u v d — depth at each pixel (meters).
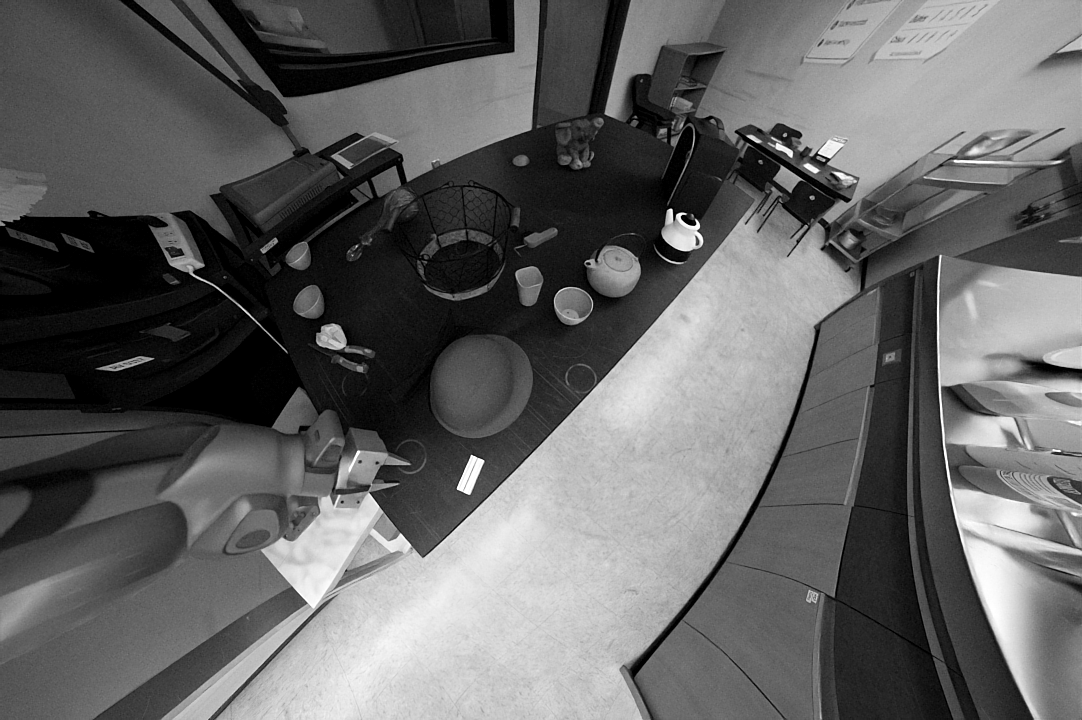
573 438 1.558
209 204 0.889
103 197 0.789
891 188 2.358
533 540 1.334
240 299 0.808
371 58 0.966
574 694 0.989
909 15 1.989
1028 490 0.618
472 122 1.665
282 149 0.935
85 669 0.525
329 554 0.565
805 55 2.229
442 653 1.031
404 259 0.847
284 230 0.776
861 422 0.983
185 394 0.838
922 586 0.594
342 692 0.931
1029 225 1.675
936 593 0.589
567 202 1.008
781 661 0.659
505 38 1.245
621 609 1.200
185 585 0.624
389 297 0.786
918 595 0.590
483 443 0.648
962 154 1.989
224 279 0.660
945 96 2.053
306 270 0.815
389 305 0.776
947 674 0.533
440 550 1.273
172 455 0.258
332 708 0.915
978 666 0.515
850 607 0.639
